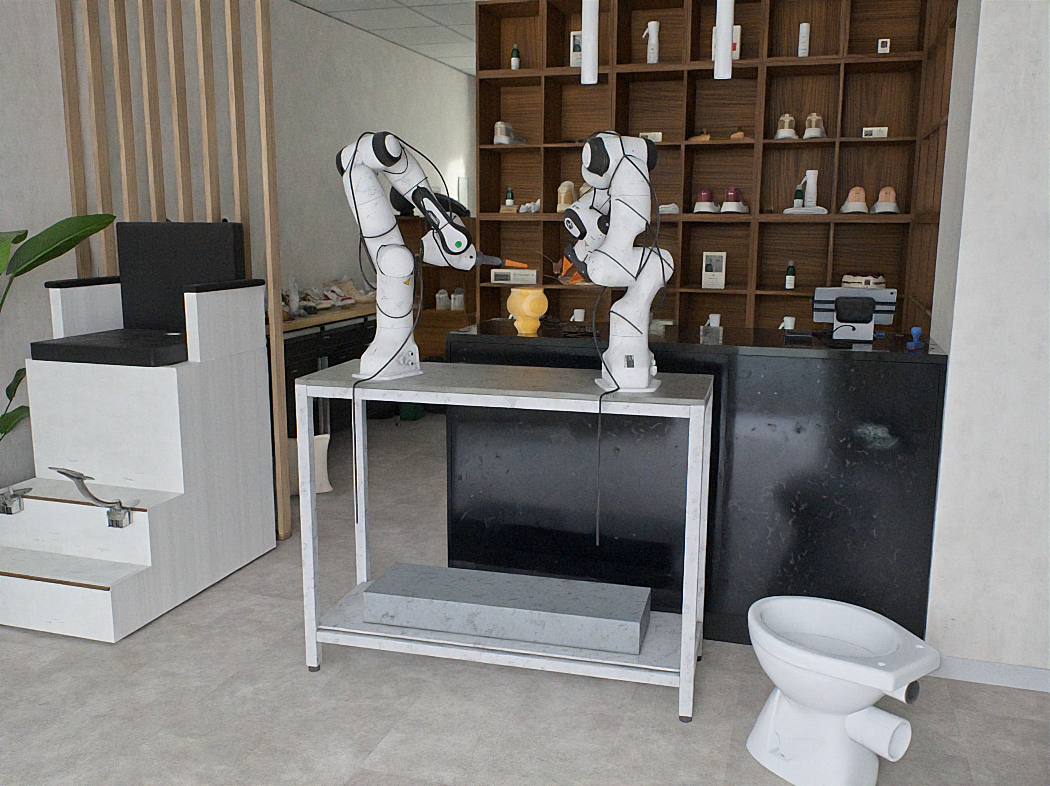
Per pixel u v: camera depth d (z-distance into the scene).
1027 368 2.684
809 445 2.932
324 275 6.268
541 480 3.222
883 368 2.827
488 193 4.931
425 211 2.922
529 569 3.293
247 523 3.766
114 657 3.001
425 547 4.018
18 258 3.412
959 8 3.000
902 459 2.856
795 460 2.953
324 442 4.804
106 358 3.323
